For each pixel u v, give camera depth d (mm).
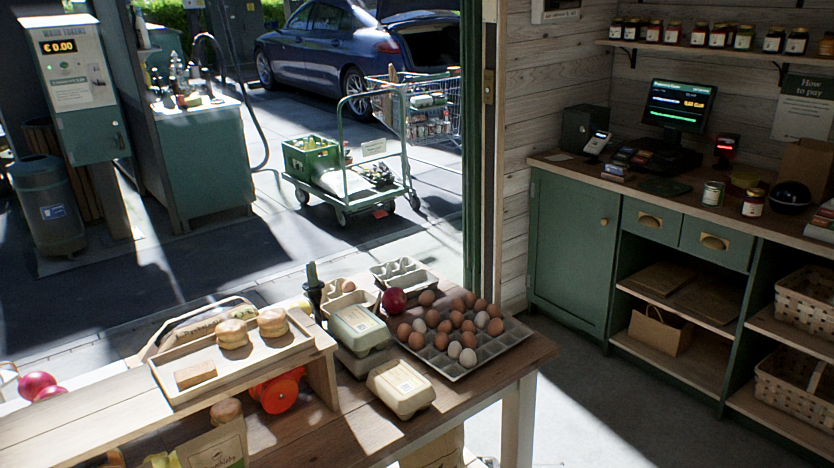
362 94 3759
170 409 1066
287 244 4019
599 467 2162
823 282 2202
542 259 2894
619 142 2888
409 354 1505
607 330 2700
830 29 2153
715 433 2299
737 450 2216
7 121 4366
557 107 2781
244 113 7776
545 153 2784
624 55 2864
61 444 994
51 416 1059
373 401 1346
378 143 3983
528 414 1608
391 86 4591
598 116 2659
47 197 3694
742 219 2018
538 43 2563
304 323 1313
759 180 2176
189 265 3774
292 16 8134
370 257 3789
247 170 4381
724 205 2136
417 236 4062
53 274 3714
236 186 4369
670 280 2524
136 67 3700
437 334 1475
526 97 2628
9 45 4227
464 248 2980
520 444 1635
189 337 1459
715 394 2338
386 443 1226
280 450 1217
